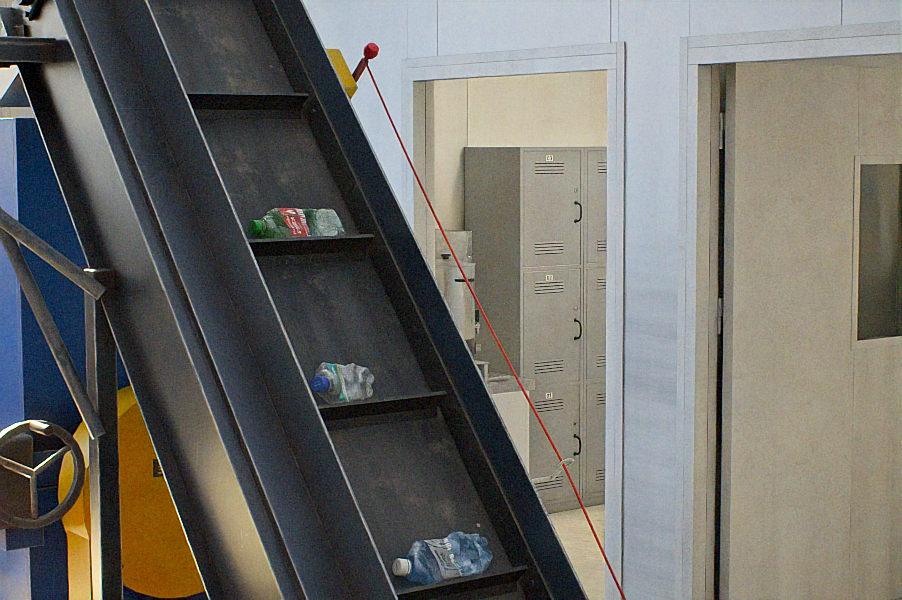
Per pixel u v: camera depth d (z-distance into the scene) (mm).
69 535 3966
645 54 5119
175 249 3244
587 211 8020
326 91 3641
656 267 5138
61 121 3631
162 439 3289
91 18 3535
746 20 4767
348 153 3583
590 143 8598
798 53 4605
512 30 5645
